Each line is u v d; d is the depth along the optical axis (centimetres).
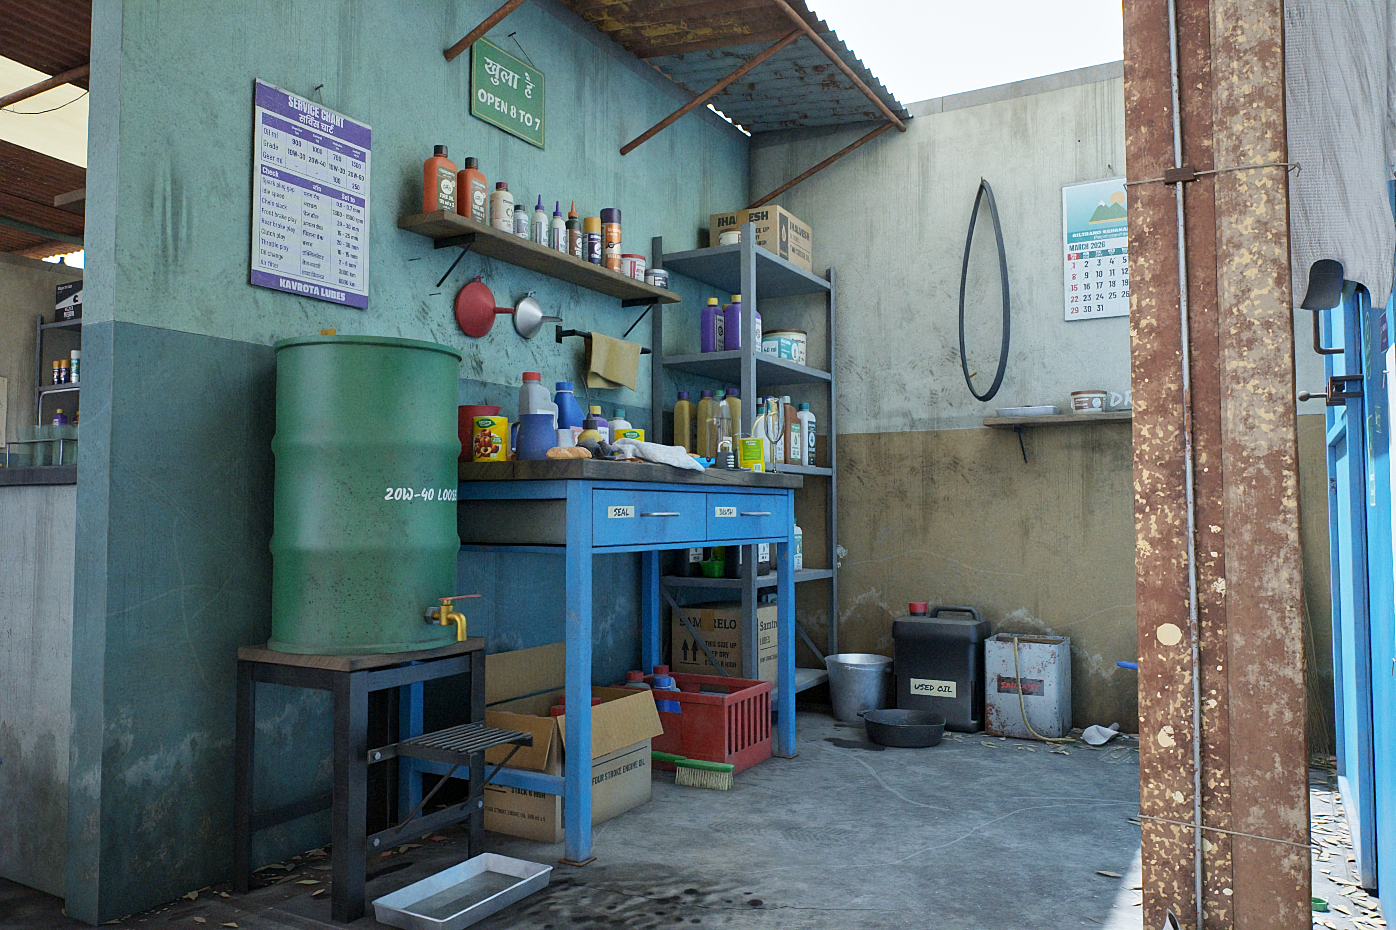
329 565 183.3
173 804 185.5
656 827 228.2
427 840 219.1
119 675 177.4
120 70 180.4
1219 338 86.8
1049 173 342.6
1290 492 83.2
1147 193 90.3
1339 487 250.1
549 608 283.1
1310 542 300.4
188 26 192.0
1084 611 331.1
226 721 195.3
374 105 232.0
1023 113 347.8
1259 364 84.7
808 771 277.3
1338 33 94.4
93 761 175.3
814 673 364.1
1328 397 196.8
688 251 328.5
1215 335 87.1
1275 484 83.7
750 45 316.6
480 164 262.9
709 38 309.7
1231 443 85.6
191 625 189.5
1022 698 316.2
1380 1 94.1
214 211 195.9
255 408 202.7
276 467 192.0
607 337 298.7
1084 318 334.1
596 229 289.1
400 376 188.3
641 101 331.9
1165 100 89.9
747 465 289.7
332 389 184.9
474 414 230.9
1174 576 87.9
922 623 333.5
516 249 256.6
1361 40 94.0
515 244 251.8
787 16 282.9
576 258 273.3
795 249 359.5
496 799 225.3
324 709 215.5
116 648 177.1
